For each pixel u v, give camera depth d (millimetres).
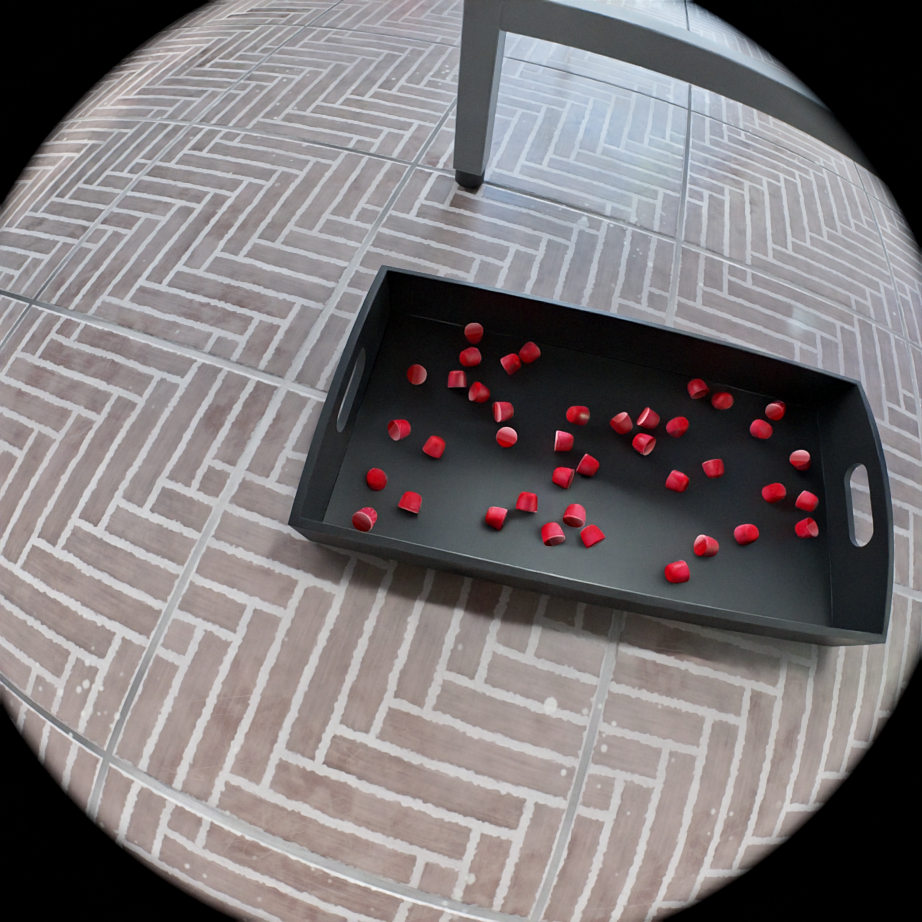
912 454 426
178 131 557
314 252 477
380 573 357
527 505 359
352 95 597
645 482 390
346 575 355
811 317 486
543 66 657
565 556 363
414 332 436
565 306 387
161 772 292
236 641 332
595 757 314
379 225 496
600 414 413
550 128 587
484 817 296
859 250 546
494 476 385
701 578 361
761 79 312
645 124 609
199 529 362
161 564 349
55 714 298
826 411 414
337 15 709
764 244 527
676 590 357
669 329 385
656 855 287
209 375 415
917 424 442
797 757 314
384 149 549
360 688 325
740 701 331
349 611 345
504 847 289
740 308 482
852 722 323
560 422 408
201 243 477
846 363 465
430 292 407
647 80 666
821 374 381
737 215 544
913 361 478
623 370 432
